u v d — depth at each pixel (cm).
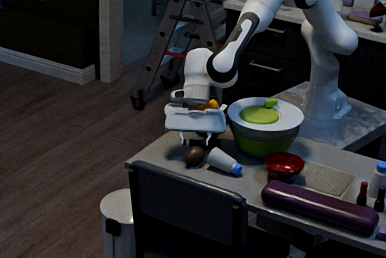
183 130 234.4
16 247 312.3
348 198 217.6
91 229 327.7
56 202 346.8
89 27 467.8
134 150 397.5
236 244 205.3
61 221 332.4
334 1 324.8
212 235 210.7
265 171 230.9
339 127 273.0
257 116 233.7
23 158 384.4
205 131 235.1
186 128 231.7
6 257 305.4
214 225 208.4
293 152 243.1
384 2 347.6
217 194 201.3
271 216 210.3
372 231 198.5
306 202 205.5
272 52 350.0
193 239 246.9
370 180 227.8
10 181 362.4
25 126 418.7
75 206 344.4
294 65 346.3
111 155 391.3
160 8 634.9
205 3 400.6
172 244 244.0
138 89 438.8
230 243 208.3
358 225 198.3
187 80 233.5
